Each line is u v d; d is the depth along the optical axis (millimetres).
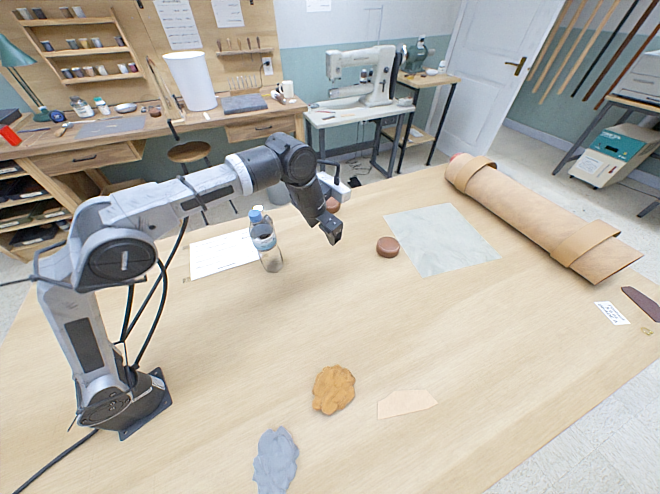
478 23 2199
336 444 416
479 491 375
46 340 547
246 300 611
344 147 2497
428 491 376
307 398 463
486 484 380
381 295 616
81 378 315
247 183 312
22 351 531
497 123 2280
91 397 321
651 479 1006
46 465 396
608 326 553
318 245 739
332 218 451
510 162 2823
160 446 417
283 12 1779
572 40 2657
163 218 267
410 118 2244
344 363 505
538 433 423
